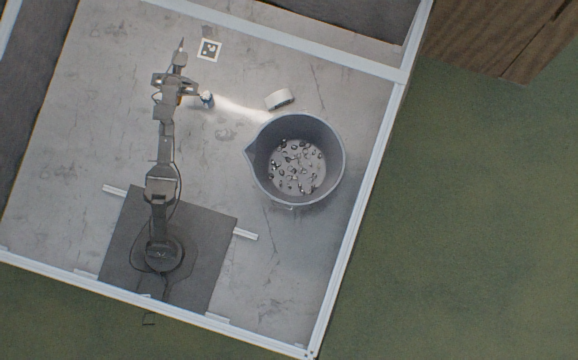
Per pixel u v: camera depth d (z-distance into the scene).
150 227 4.128
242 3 4.524
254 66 4.502
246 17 4.519
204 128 4.479
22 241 4.438
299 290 4.424
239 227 4.445
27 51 4.086
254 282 4.426
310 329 4.411
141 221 4.420
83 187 4.457
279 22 4.517
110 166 4.465
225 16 3.667
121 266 4.404
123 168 4.464
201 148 4.472
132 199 4.427
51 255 4.434
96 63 4.501
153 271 4.302
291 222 4.447
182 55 4.090
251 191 4.458
